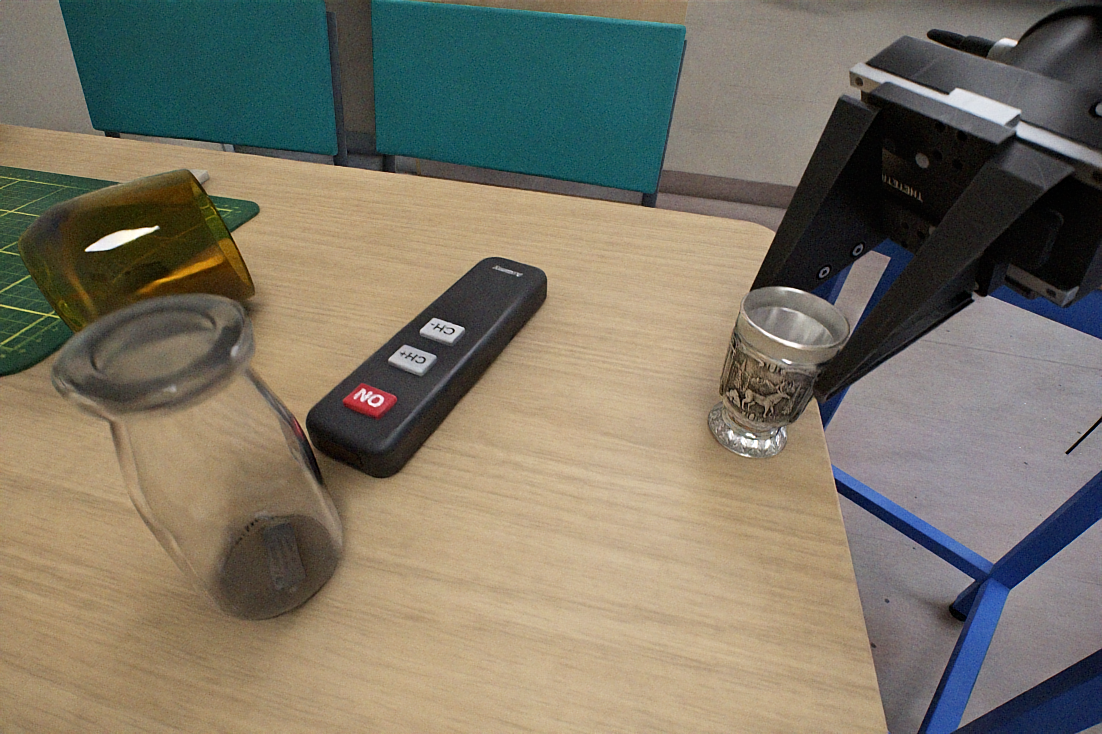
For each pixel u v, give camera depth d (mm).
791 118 2037
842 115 202
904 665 878
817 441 260
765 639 187
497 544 212
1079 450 1262
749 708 171
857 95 1939
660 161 740
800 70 1932
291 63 774
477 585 199
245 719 163
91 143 528
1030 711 495
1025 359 1527
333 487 229
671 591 200
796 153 2111
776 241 231
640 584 201
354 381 249
